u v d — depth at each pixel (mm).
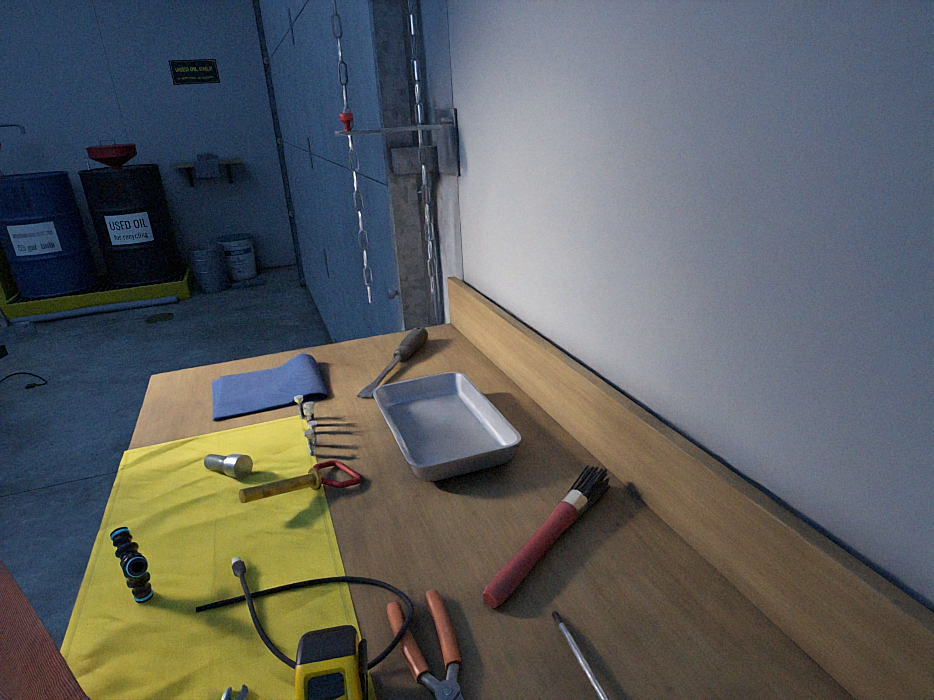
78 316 4610
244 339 3928
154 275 4831
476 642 519
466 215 1162
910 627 397
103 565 636
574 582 577
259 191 5464
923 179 371
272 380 1039
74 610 579
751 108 483
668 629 520
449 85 1120
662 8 557
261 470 789
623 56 623
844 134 413
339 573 605
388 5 1167
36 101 4699
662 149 593
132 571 538
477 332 1124
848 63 402
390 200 1309
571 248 799
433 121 1247
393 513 691
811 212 448
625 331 713
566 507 643
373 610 559
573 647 497
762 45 462
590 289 772
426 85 1248
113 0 4646
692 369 610
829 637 463
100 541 673
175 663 516
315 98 2437
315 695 411
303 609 564
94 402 3162
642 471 672
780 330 496
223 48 4996
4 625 405
